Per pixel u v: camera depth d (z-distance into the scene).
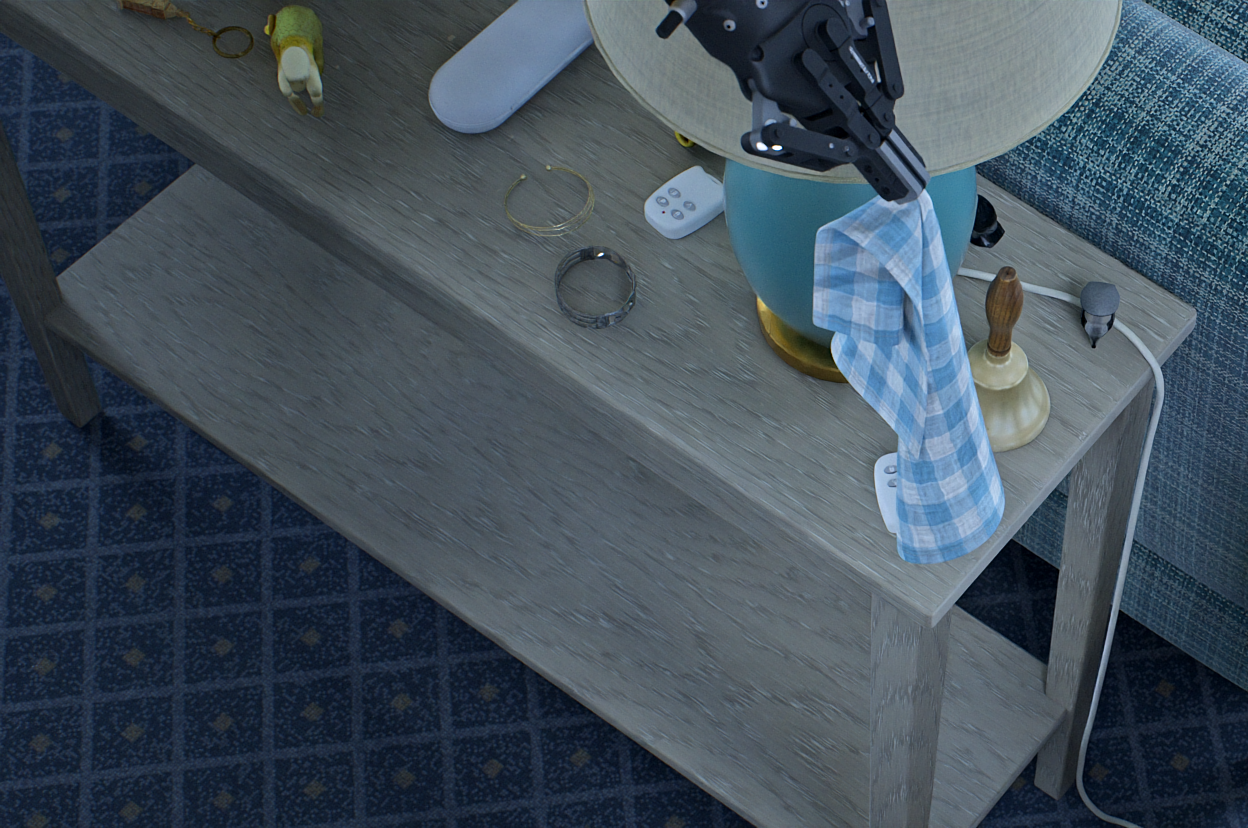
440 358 2.657
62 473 2.752
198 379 2.613
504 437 2.616
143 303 2.653
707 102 1.613
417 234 2.014
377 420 2.610
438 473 2.586
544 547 2.555
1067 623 2.406
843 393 1.979
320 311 2.671
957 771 2.476
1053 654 2.463
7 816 2.547
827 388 1.980
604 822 2.612
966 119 1.626
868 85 1.494
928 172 1.639
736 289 2.019
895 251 1.522
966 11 1.573
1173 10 2.134
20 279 2.573
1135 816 2.679
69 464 2.759
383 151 2.052
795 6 1.440
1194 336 2.120
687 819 2.623
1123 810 2.681
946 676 2.528
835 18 1.480
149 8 2.092
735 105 1.606
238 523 2.744
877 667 2.032
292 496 2.563
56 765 2.580
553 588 2.532
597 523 2.576
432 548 2.541
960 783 2.470
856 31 1.511
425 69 2.099
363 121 2.065
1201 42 2.108
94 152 2.974
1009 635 2.774
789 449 1.948
